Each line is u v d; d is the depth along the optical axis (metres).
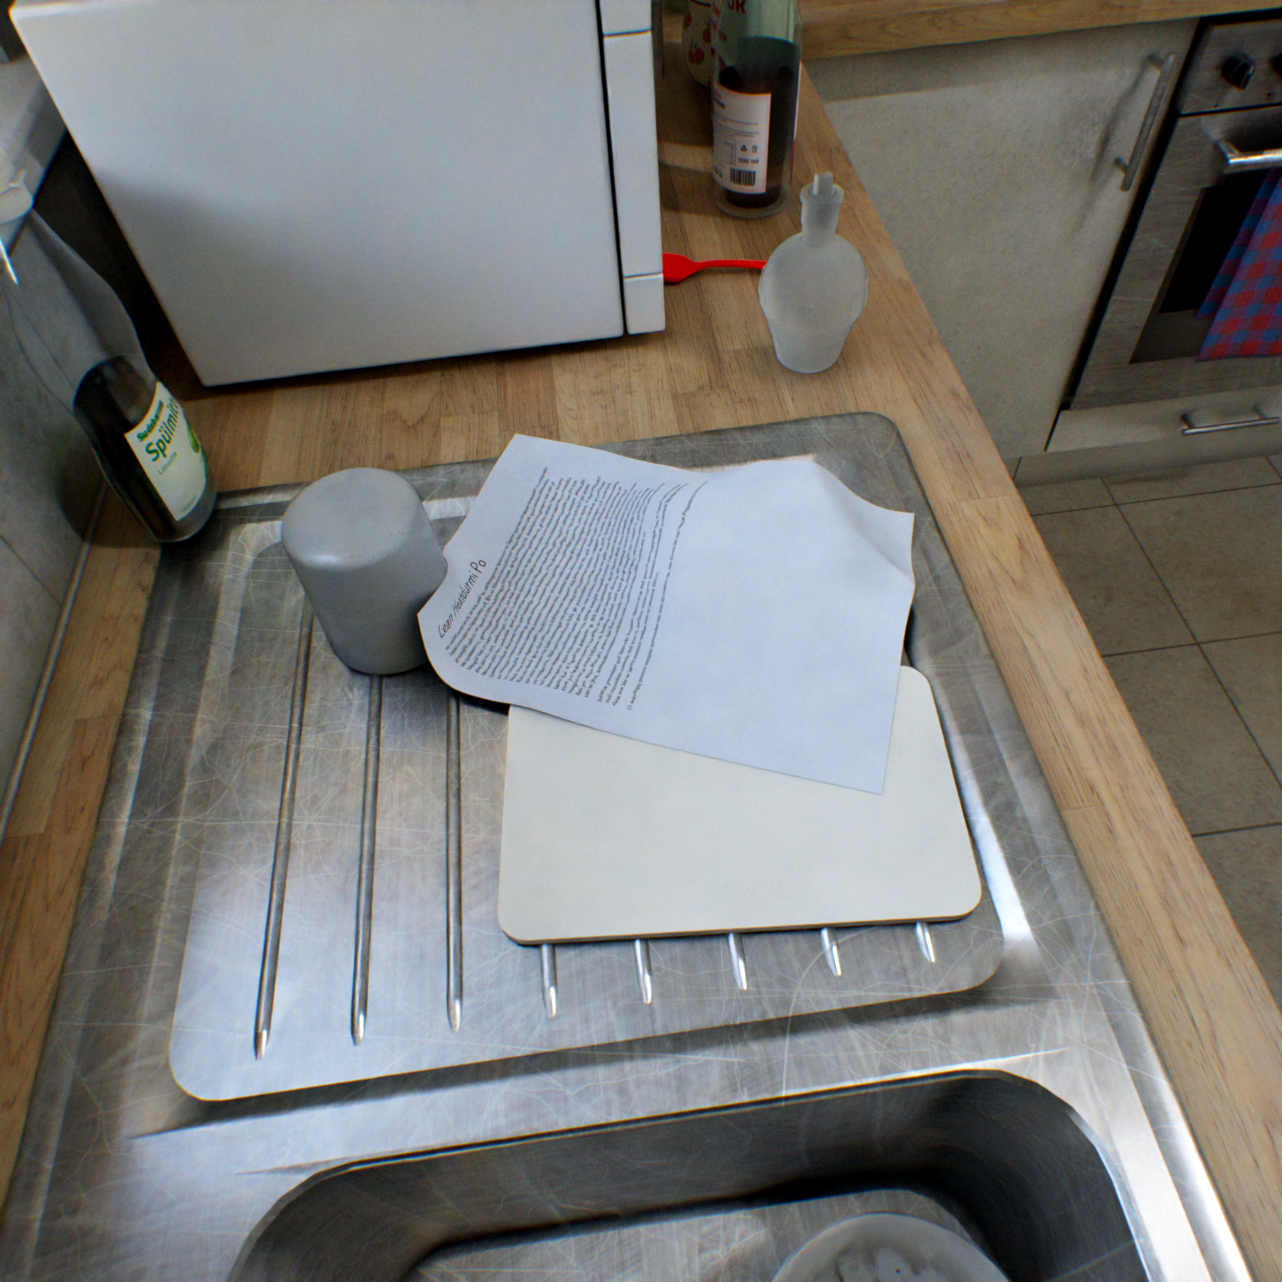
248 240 0.633
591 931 0.466
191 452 0.624
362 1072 0.441
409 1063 0.442
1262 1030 0.428
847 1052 0.429
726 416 0.689
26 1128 0.427
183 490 0.615
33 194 0.580
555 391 0.715
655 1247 0.544
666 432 0.683
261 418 0.714
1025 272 1.414
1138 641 1.652
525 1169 0.449
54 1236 0.402
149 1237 0.400
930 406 0.685
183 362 0.759
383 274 0.664
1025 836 0.486
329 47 0.550
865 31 1.088
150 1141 0.422
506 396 0.715
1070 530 1.809
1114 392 1.591
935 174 1.276
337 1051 0.447
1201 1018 0.433
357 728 0.552
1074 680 0.542
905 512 0.622
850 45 1.098
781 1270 0.482
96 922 0.482
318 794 0.528
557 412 0.701
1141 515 1.823
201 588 0.613
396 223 0.636
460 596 0.590
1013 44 1.158
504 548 0.625
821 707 0.535
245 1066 0.445
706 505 0.592
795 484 0.598
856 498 0.616
